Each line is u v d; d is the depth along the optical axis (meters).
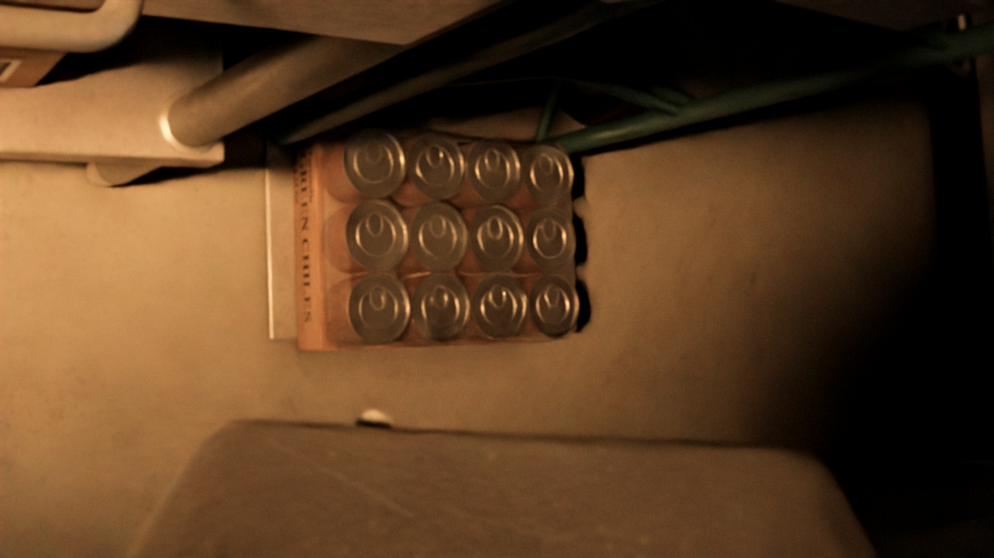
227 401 1.156
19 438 1.031
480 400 1.336
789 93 1.040
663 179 1.532
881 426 1.778
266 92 0.725
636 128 1.212
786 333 1.656
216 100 0.782
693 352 1.542
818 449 1.682
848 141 1.777
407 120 1.305
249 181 1.187
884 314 1.800
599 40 1.328
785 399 1.645
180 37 0.881
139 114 0.858
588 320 1.439
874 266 1.793
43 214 1.060
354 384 1.242
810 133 1.722
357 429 0.054
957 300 1.877
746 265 1.615
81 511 1.060
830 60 1.766
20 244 1.045
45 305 1.055
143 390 1.105
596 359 1.442
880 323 1.792
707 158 1.585
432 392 1.299
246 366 1.171
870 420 1.761
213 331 1.153
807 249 1.697
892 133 1.850
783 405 1.642
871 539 1.101
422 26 0.438
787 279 1.665
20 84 0.797
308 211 1.175
